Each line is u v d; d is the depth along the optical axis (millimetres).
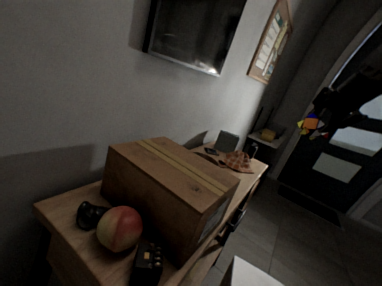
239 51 966
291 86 2703
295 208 2390
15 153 378
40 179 434
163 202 382
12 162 382
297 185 2864
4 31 313
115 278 340
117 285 333
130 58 479
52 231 401
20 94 345
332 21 2442
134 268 324
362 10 2352
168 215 379
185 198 357
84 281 400
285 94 2753
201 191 393
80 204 421
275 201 2399
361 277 1773
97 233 366
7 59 322
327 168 2664
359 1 2361
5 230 440
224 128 1309
